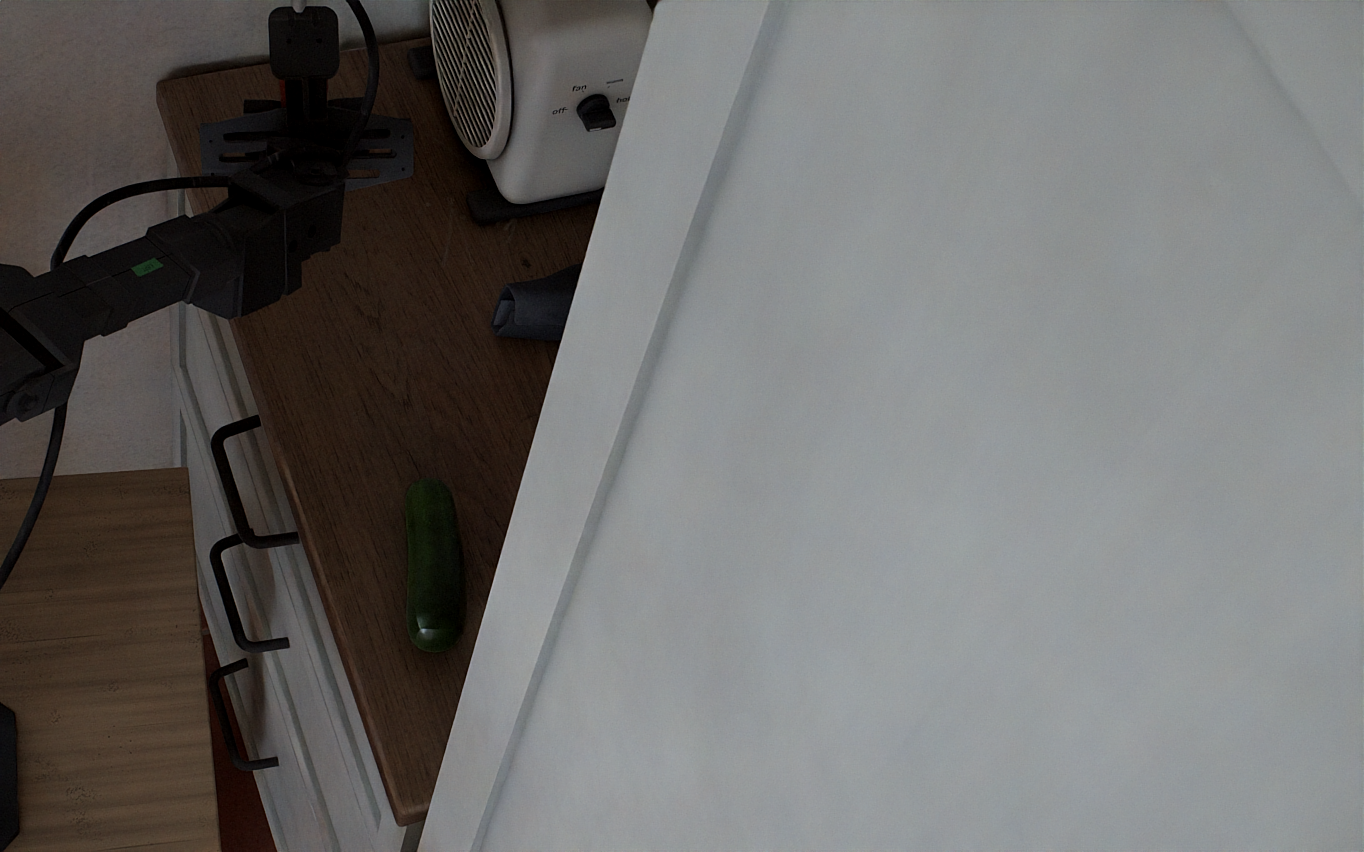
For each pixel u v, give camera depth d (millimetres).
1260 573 447
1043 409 518
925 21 529
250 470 1745
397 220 1682
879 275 586
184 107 1700
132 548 1425
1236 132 421
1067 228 489
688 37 659
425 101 1759
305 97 1310
